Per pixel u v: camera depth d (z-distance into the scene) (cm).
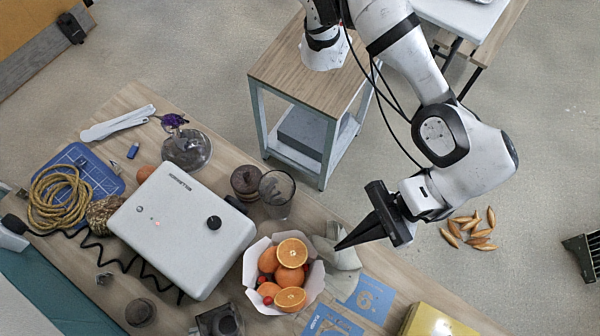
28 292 67.4
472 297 173.5
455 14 147.0
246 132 209.3
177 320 89.0
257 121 166.8
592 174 199.9
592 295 173.9
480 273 178.1
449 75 226.7
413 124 66.3
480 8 148.5
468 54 182.2
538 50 235.6
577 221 189.0
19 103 216.7
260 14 246.4
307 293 83.7
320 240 91.1
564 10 250.5
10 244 79.7
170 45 235.1
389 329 88.4
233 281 92.8
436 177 64.7
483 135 60.4
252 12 247.1
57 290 80.1
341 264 87.6
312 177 185.6
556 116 215.1
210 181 103.8
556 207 192.0
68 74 225.5
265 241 89.3
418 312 81.5
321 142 178.4
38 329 57.2
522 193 195.2
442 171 64.1
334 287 92.1
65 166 104.4
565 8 251.4
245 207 92.2
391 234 65.9
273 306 82.7
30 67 218.7
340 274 93.0
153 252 85.7
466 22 145.2
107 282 92.5
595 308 171.5
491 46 184.5
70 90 220.6
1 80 208.5
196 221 88.8
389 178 198.3
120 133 110.0
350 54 141.7
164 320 88.9
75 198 100.3
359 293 91.8
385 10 66.7
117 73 225.9
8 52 203.5
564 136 209.6
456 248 183.0
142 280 92.7
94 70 226.8
